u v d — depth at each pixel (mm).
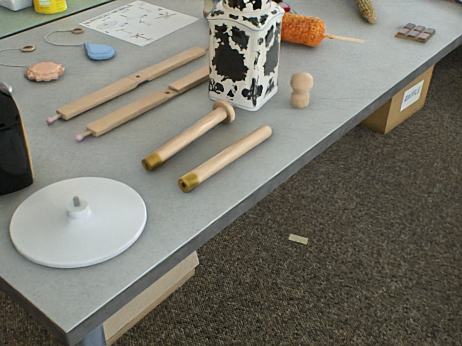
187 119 997
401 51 1237
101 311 664
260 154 915
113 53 1182
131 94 1065
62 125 974
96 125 954
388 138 2325
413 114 2482
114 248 727
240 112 1019
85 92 1067
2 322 1556
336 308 1615
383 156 2222
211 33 978
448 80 2743
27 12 1376
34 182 847
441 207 1980
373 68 1169
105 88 1056
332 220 1915
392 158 2212
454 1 1479
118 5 1424
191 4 1439
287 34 1237
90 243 733
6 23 1320
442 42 1278
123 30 1299
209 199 822
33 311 669
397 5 1458
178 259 750
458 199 2017
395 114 2338
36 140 936
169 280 1577
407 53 1229
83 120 988
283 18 1238
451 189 2062
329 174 2122
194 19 1359
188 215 794
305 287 1675
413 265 1755
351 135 2339
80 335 651
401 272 1730
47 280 693
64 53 1199
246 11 936
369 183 2082
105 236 744
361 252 1796
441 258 1781
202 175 840
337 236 1853
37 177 857
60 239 738
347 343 1520
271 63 1007
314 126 986
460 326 1572
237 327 1556
